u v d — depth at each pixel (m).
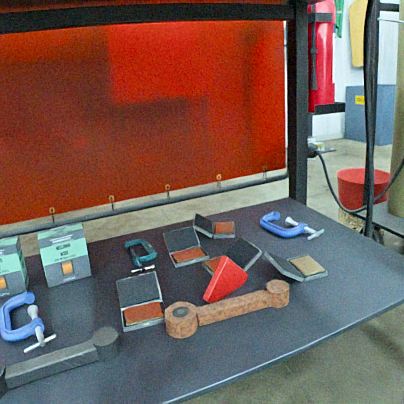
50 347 0.603
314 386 0.822
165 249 0.945
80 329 0.649
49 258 0.780
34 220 2.056
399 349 0.897
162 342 0.606
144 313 0.669
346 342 0.950
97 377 0.534
